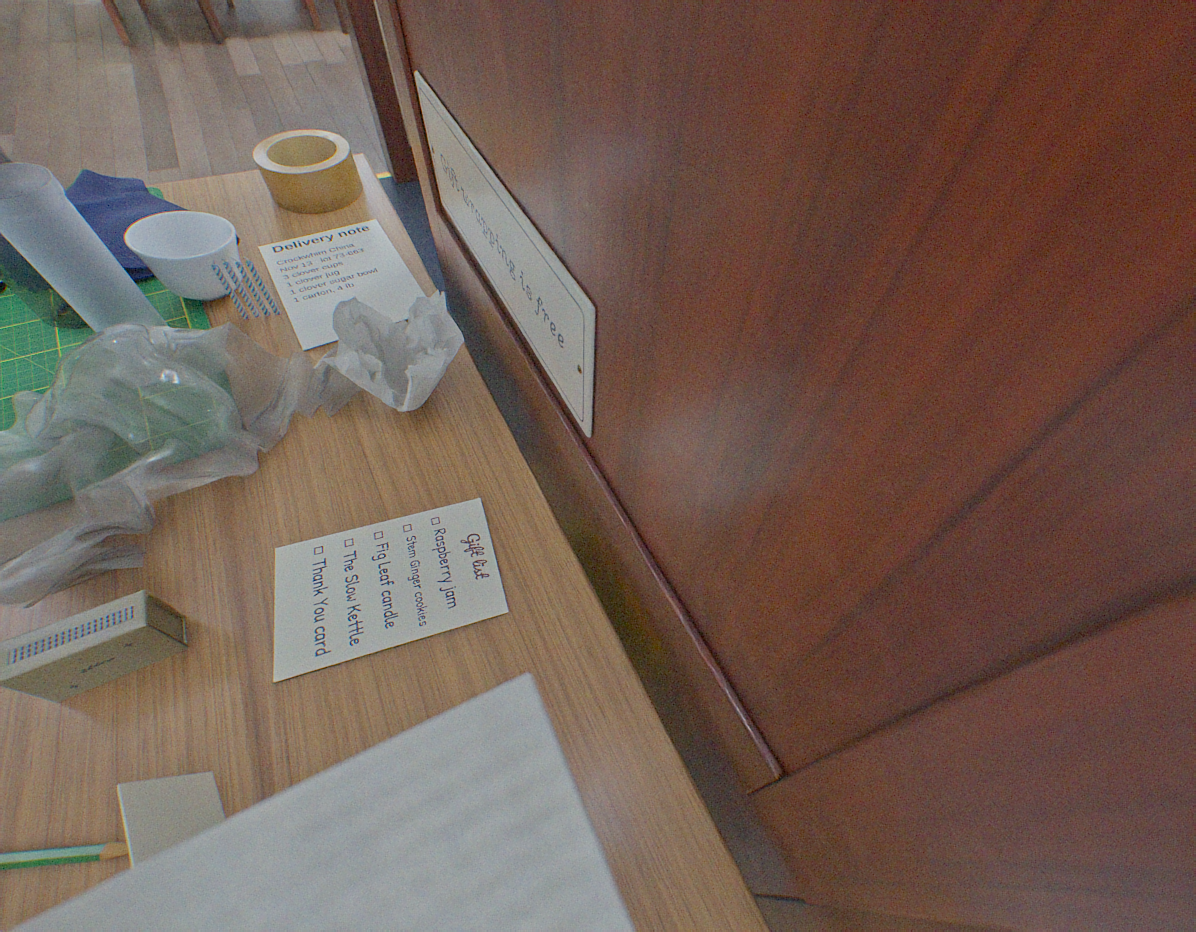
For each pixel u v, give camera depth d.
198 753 0.340
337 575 0.406
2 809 0.325
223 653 0.375
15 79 2.821
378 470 0.465
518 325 0.409
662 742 0.350
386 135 2.297
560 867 0.126
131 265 0.581
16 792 0.329
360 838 0.128
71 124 2.608
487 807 0.132
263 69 3.063
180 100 2.805
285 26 3.421
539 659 0.377
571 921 0.121
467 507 0.444
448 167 0.433
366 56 2.088
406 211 2.328
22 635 0.336
